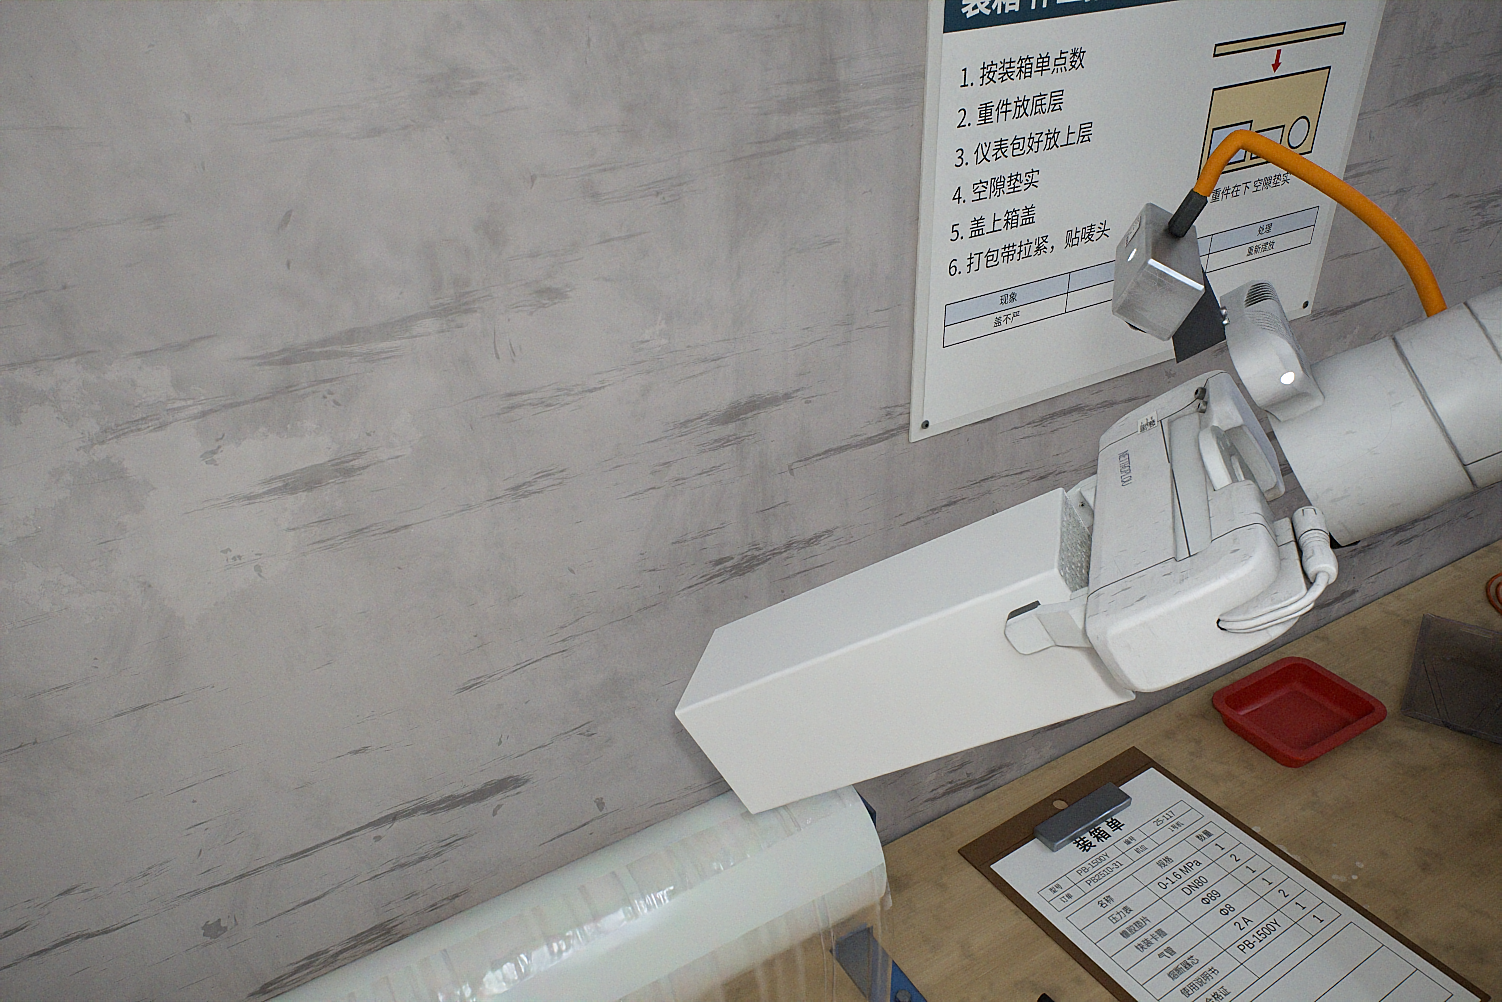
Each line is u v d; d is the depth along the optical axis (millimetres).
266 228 531
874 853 736
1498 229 1095
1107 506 519
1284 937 901
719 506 744
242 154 513
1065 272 813
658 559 737
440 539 648
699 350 684
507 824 768
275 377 562
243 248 530
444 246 577
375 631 652
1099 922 918
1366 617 1266
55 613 557
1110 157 787
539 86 568
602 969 655
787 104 644
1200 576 422
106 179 491
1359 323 1043
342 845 705
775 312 701
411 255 571
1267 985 865
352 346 575
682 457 712
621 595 734
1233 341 439
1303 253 949
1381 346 449
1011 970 886
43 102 469
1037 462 893
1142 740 1105
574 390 651
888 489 820
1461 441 425
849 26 643
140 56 479
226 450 565
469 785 736
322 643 638
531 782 763
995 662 528
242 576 597
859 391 765
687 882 690
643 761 809
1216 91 813
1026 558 519
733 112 629
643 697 783
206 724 623
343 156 535
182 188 507
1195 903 932
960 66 690
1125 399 916
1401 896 937
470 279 592
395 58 529
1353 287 1014
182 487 562
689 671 795
